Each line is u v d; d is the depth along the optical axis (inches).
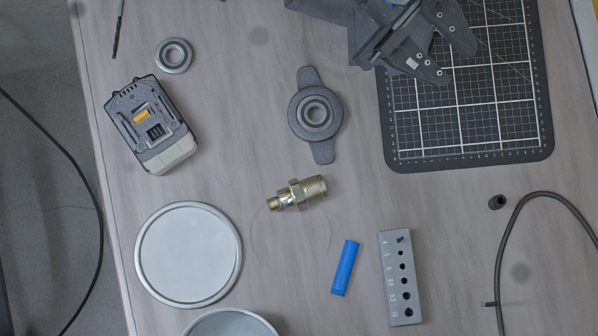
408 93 59.08
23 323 91.76
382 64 59.17
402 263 56.94
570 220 58.43
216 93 59.18
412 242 58.29
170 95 59.17
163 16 59.66
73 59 94.29
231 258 57.82
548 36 59.57
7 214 92.80
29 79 94.12
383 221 58.42
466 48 51.61
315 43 59.50
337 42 59.51
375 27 59.01
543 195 58.35
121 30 59.57
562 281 58.06
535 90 59.11
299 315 57.85
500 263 57.93
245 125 58.99
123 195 58.55
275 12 59.69
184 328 57.77
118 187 58.60
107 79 59.26
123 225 58.37
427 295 57.98
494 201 56.44
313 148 58.45
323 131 58.08
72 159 88.18
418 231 58.36
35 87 94.04
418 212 58.47
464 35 51.56
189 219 58.05
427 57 51.23
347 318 57.84
